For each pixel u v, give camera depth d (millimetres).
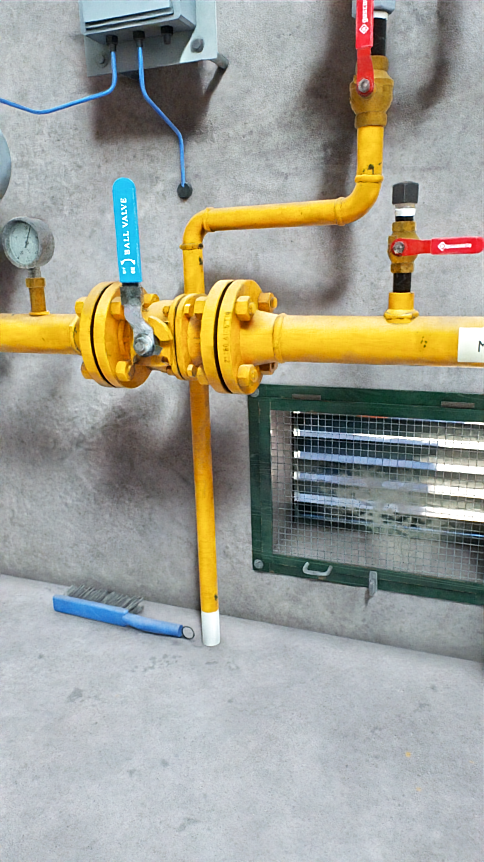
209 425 1092
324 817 830
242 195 1058
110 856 785
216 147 1052
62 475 1353
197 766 919
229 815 837
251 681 1097
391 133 953
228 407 1171
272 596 1246
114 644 1213
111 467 1301
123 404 1251
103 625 1276
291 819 828
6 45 1137
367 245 1008
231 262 1095
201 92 1037
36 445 1356
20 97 1154
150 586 1348
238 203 1064
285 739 964
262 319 820
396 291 762
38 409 1329
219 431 1191
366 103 797
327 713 1015
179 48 930
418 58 915
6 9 1119
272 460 1197
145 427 1247
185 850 790
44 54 1116
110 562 1369
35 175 1186
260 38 983
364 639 1198
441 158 939
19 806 861
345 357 791
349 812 836
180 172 1085
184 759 932
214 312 793
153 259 1146
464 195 941
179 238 1117
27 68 1134
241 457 1189
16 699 1070
